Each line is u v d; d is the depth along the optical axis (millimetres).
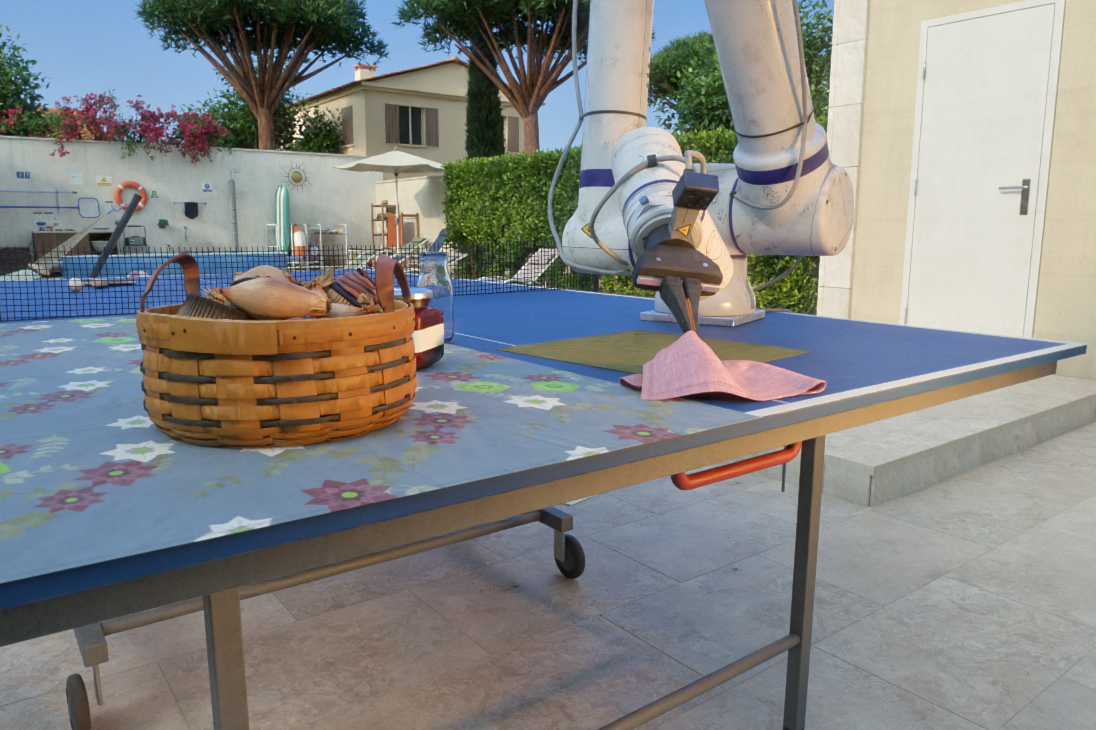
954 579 2130
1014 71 4340
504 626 1877
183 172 16464
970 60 4522
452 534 1967
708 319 1474
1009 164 4412
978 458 3142
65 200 15249
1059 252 4262
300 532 492
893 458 2744
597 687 1627
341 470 583
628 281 11305
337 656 1739
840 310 5332
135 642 1787
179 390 628
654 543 2377
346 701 1573
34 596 407
